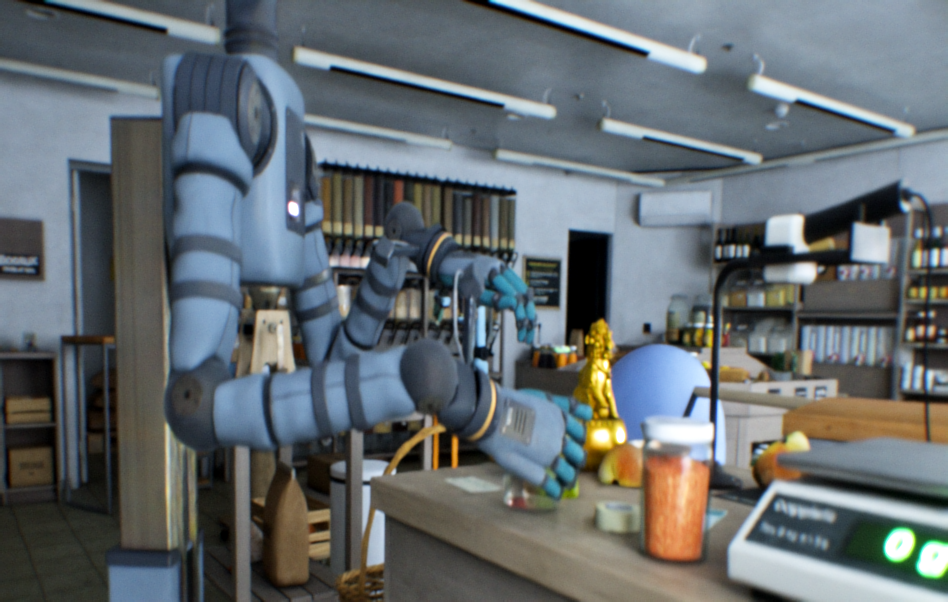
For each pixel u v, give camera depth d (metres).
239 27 1.015
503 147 8.122
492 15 4.629
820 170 7.930
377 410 0.786
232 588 2.893
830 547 0.656
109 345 5.385
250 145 0.875
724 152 7.261
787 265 1.062
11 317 5.865
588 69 5.574
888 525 0.644
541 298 8.825
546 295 8.863
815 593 0.646
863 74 5.557
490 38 5.005
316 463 5.014
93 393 8.307
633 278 9.371
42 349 6.003
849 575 0.627
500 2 3.957
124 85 5.622
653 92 6.091
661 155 8.342
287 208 1.014
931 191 7.061
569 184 8.926
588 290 9.665
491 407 0.821
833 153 7.280
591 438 1.278
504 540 0.934
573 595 0.835
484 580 1.005
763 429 4.600
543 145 7.991
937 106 6.309
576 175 8.975
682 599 0.712
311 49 5.283
